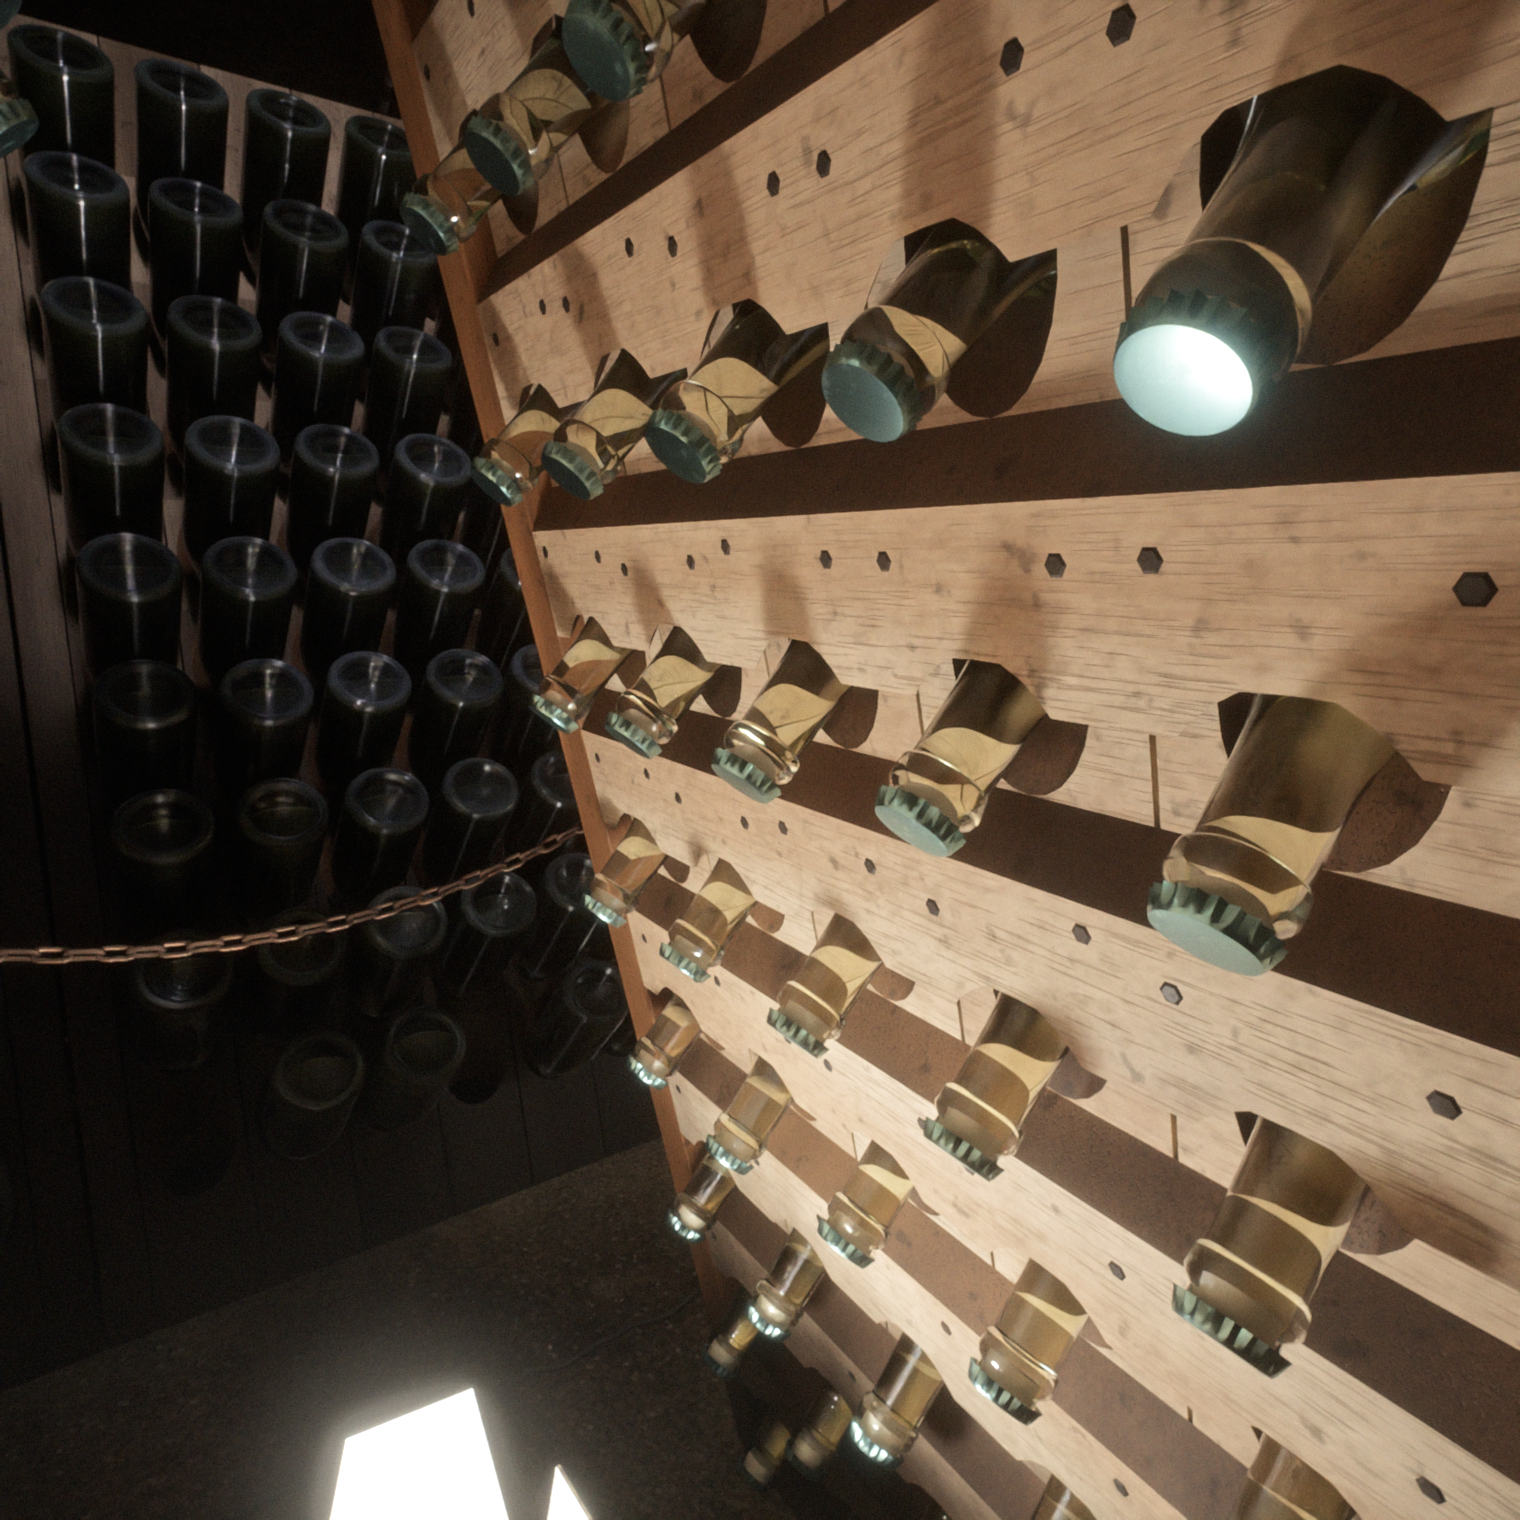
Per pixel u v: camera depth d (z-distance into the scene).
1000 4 0.243
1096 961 0.323
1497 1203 0.237
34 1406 0.929
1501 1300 0.266
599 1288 1.092
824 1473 0.651
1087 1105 0.381
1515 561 0.192
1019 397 0.302
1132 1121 0.363
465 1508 0.484
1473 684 0.205
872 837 0.408
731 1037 0.605
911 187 0.284
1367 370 0.219
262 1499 0.832
